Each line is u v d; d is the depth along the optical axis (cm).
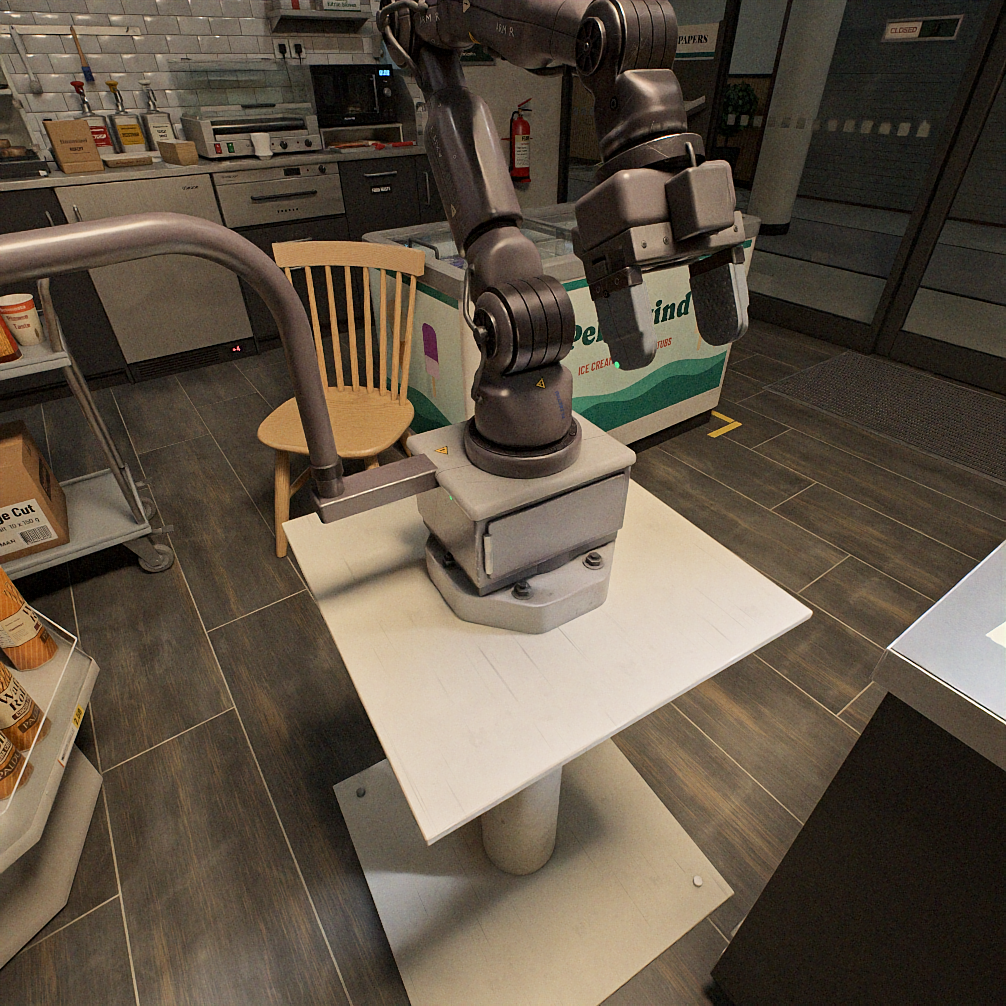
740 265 39.6
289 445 165.7
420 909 111.7
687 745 139.5
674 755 137.5
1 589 107.2
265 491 226.0
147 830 125.2
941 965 56.2
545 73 44.7
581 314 184.4
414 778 53.1
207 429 265.9
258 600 179.4
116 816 127.7
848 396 284.3
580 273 175.7
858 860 60.2
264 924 111.2
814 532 202.4
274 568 190.9
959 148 263.8
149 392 297.5
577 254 48.3
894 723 51.0
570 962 104.8
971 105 255.4
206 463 242.7
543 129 442.6
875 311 314.8
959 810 48.9
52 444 256.7
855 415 269.3
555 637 66.1
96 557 196.2
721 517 209.8
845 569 187.4
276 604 178.0
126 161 274.3
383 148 327.5
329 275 179.0
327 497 58.2
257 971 105.4
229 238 41.4
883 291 308.1
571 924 109.5
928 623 49.3
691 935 109.0
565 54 39.2
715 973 94.6
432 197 347.1
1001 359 279.1
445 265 167.4
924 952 57.4
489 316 53.5
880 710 51.7
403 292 188.3
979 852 48.7
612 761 135.1
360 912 112.6
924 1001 59.7
